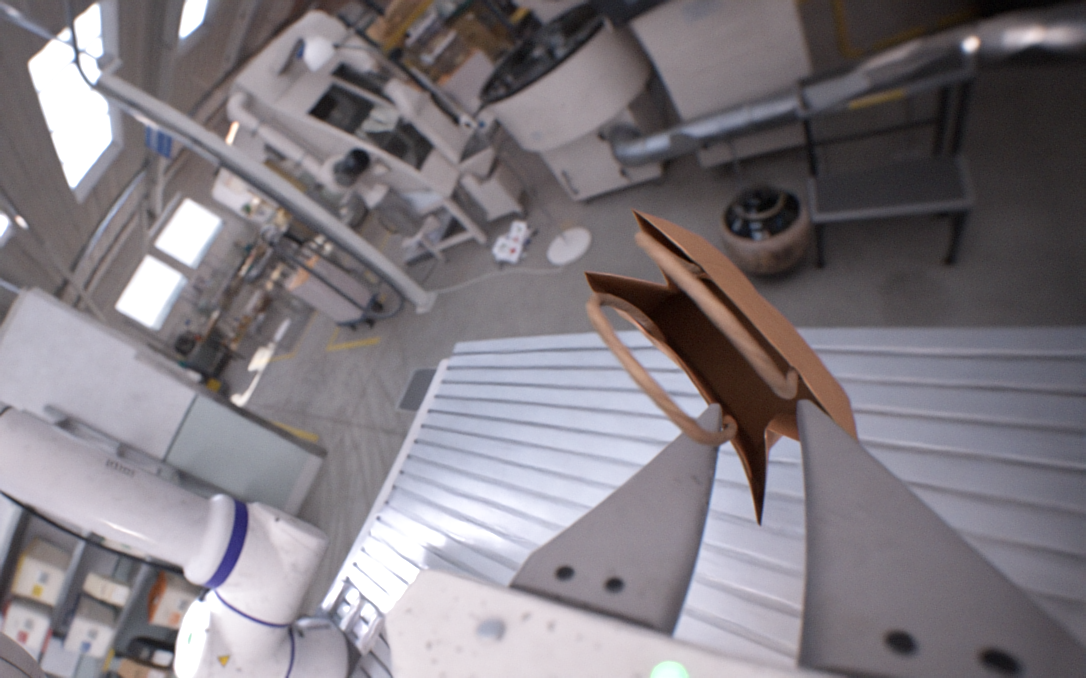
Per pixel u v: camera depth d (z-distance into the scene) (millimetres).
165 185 8265
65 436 487
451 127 1858
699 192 1032
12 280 3982
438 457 767
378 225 4415
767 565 245
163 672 2094
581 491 478
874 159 420
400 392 2373
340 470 2547
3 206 2894
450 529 655
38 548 1789
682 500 72
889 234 402
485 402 723
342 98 2134
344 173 1863
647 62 895
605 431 481
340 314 3162
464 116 1242
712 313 54
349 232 2240
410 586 94
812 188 508
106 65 1469
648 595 58
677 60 684
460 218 2114
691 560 61
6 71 1731
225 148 1851
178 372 2296
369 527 853
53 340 1951
